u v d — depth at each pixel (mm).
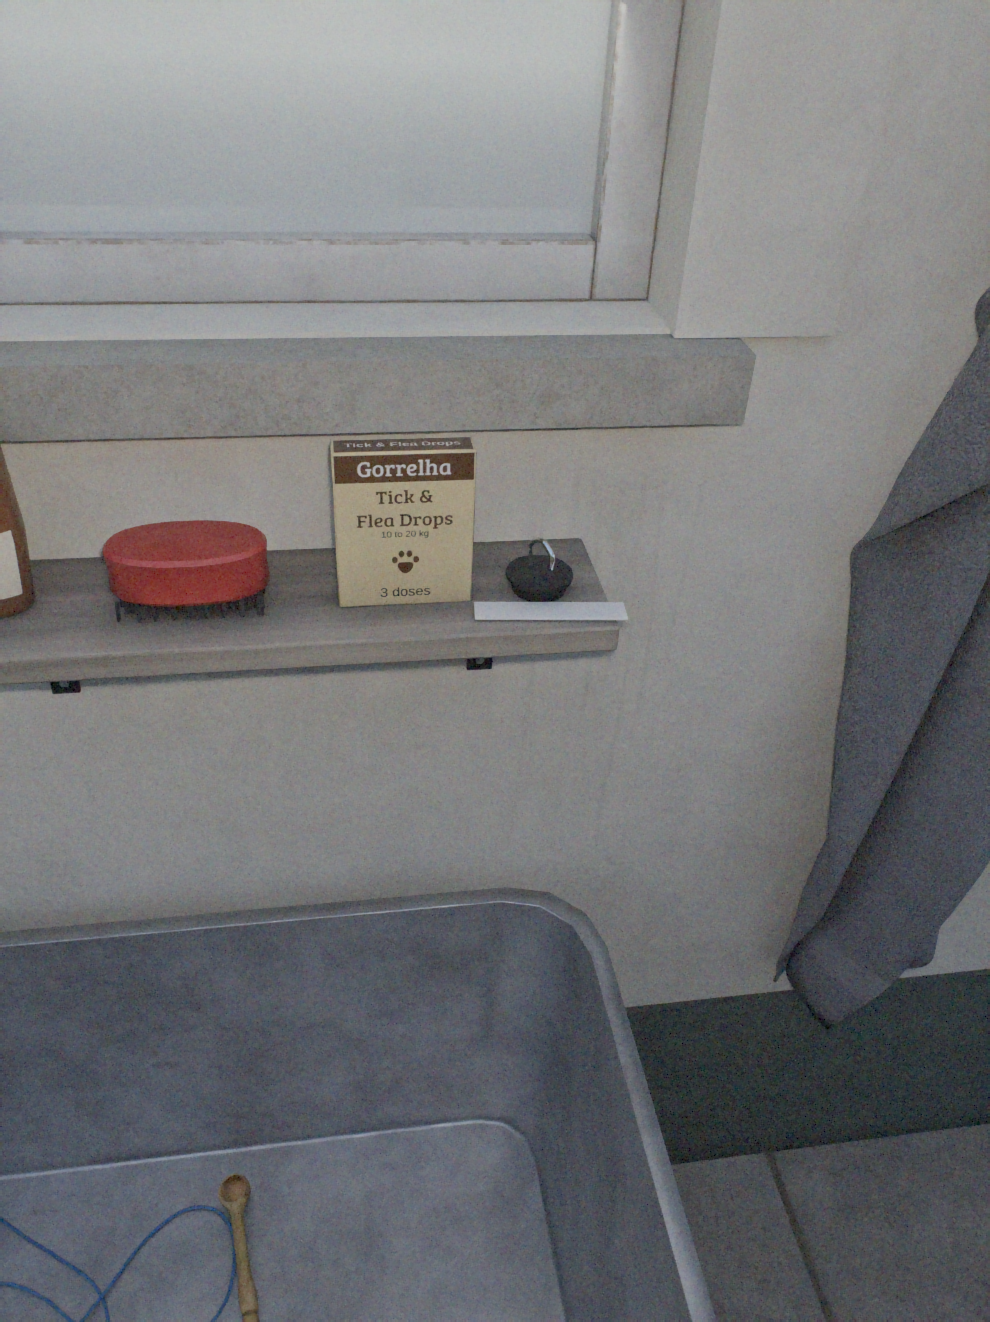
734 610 945
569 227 813
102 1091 1019
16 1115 1017
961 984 1325
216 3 697
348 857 1049
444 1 715
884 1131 1510
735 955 1235
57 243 745
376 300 802
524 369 739
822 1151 1499
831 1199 1445
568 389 753
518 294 815
